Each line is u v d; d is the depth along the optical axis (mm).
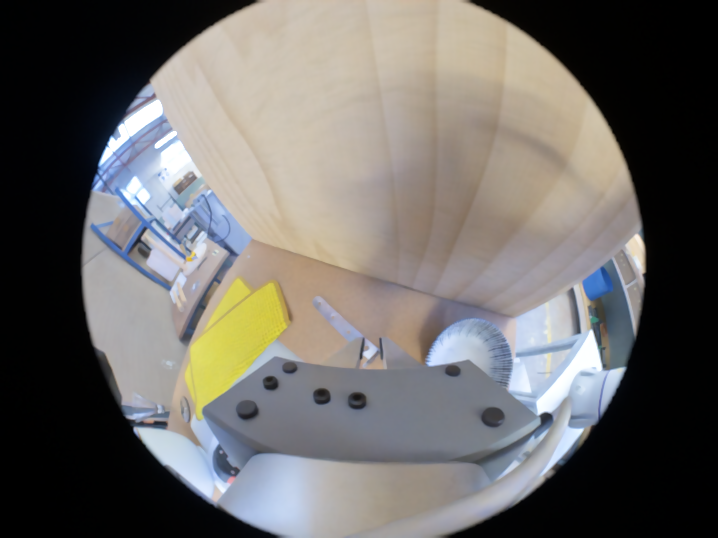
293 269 257
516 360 493
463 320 130
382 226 130
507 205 63
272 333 182
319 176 108
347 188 109
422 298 195
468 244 103
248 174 131
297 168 107
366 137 70
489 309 164
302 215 164
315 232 185
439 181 76
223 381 136
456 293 168
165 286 581
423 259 144
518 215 62
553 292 81
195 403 104
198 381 135
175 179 2126
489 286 129
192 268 631
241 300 229
